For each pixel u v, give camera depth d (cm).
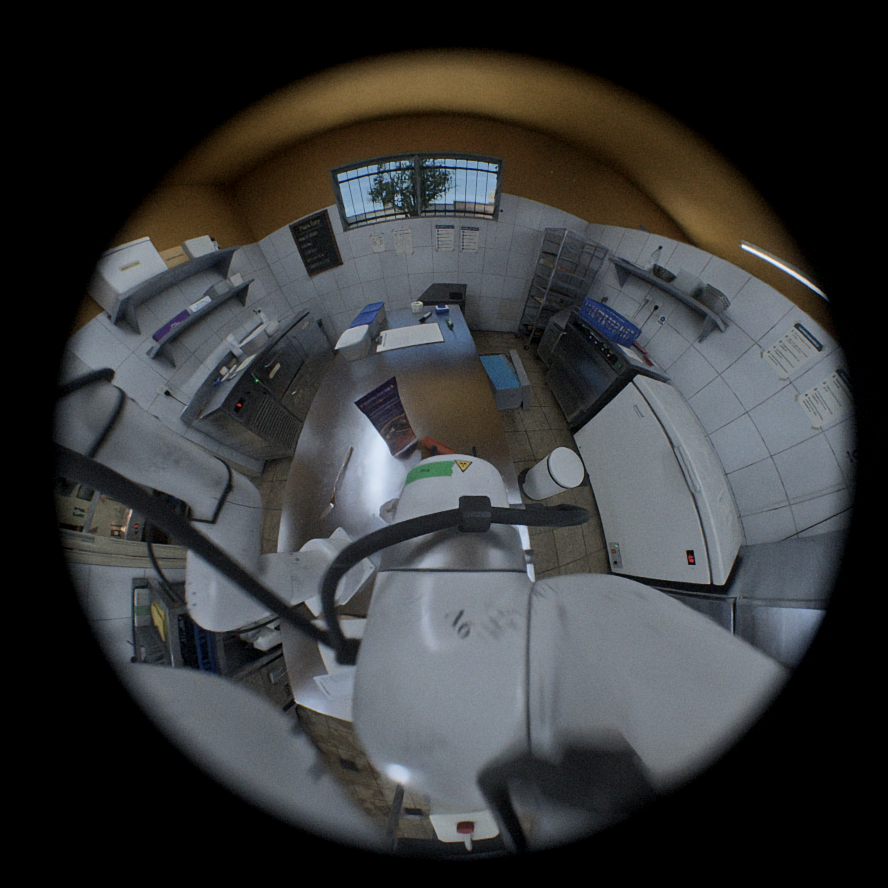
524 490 120.1
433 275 148.2
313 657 16.5
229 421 58.5
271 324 79.0
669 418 50.3
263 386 79.1
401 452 39.8
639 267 54.8
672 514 48.2
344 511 33.0
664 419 53.1
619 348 71.6
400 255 119.3
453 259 131.5
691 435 46.4
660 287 47.9
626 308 88.7
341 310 163.3
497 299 182.3
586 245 89.4
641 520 68.5
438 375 52.0
